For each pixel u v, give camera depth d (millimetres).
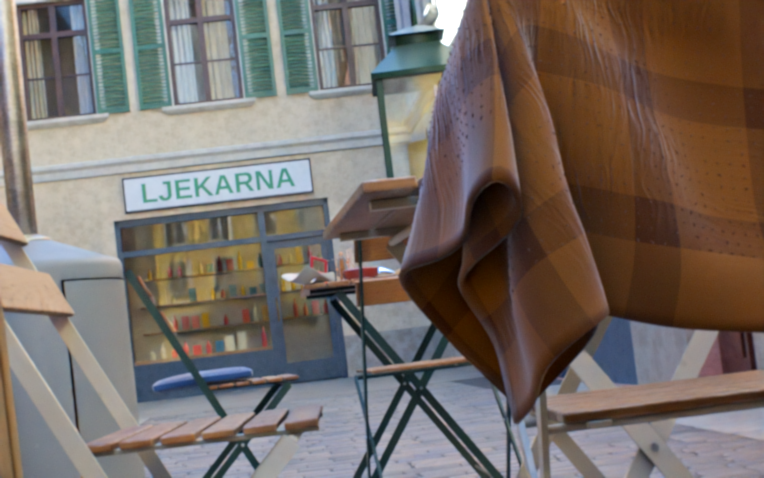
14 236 1850
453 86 990
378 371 3467
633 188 966
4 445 551
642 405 1154
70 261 2740
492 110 926
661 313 959
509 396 974
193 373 3850
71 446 1515
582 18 998
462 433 3851
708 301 959
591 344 2022
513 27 966
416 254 1010
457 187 989
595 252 974
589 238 976
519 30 967
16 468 568
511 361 979
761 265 978
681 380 1410
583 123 975
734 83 1021
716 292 961
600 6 1012
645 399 1202
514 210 927
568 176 981
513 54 957
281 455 1527
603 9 1013
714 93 1022
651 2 1018
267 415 1734
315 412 1664
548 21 990
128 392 2827
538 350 911
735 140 1017
